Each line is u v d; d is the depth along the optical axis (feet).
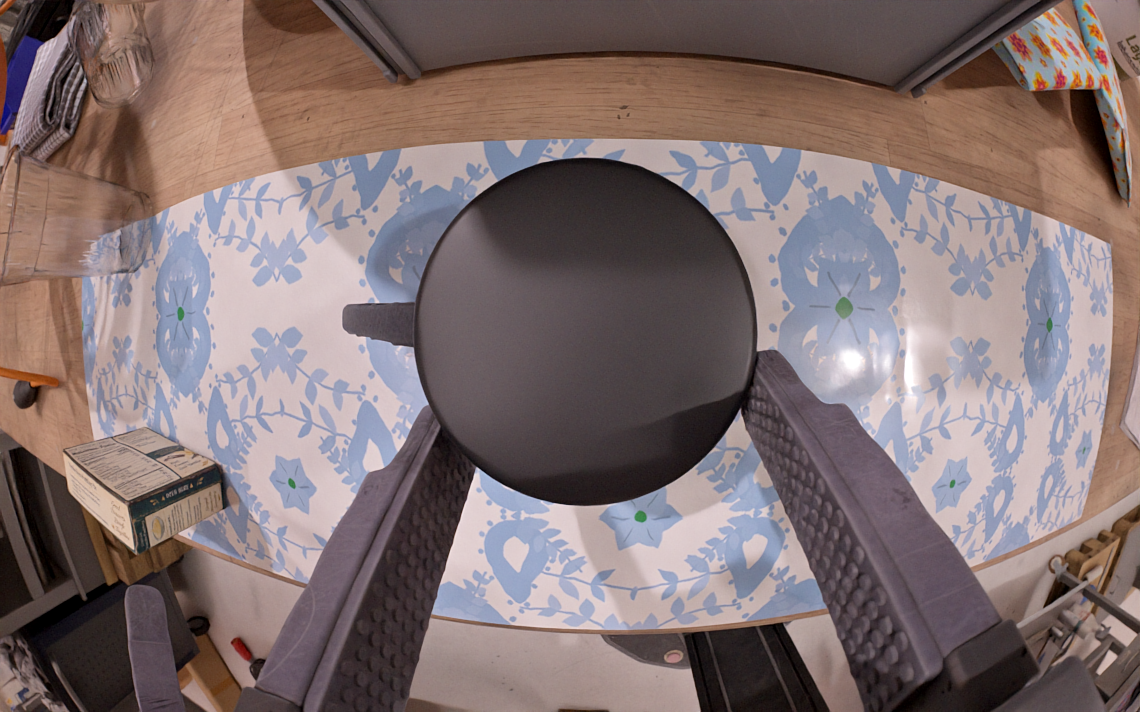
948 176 0.592
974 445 0.633
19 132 0.499
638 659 2.944
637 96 0.625
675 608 0.698
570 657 3.874
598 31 0.538
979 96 0.561
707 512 0.677
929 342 0.625
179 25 0.651
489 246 0.324
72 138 0.711
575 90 0.630
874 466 0.211
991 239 0.592
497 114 0.641
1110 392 0.581
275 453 0.721
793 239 0.628
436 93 0.642
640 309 0.322
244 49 0.651
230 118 0.668
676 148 0.627
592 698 3.925
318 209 0.670
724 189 0.628
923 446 0.642
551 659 3.891
